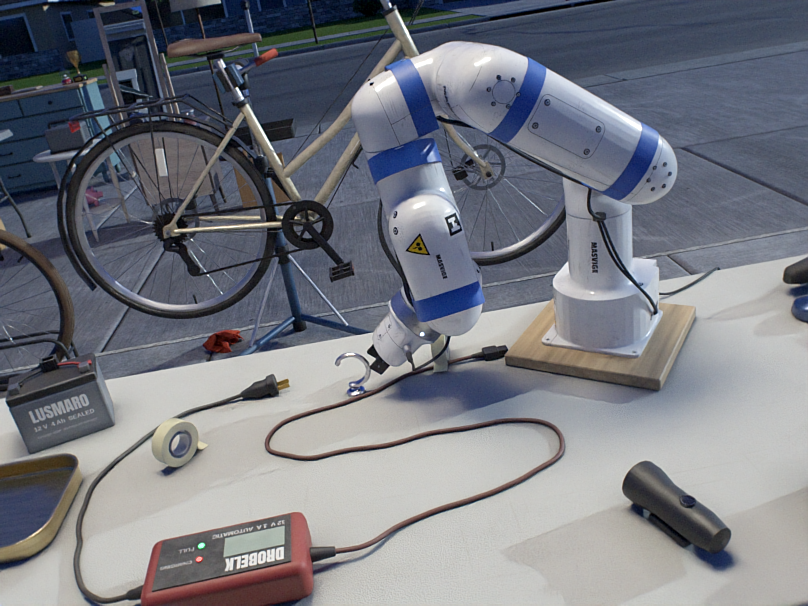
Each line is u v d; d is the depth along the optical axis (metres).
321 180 5.011
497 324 1.035
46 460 0.850
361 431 0.841
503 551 0.635
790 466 0.673
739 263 2.752
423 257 0.748
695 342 0.904
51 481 0.836
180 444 0.845
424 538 0.665
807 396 0.766
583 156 0.688
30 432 0.897
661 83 6.333
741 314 0.950
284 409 0.913
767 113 4.792
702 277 1.060
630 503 0.664
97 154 2.177
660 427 0.759
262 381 0.948
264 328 2.895
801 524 0.607
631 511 0.654
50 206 5.662
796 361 0.830
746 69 6.333
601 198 0.832
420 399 0.885
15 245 2.521
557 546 0.630
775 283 1.014
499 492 0.707
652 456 0.719
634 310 0.865
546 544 0.634
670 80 6.398
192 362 2.716
